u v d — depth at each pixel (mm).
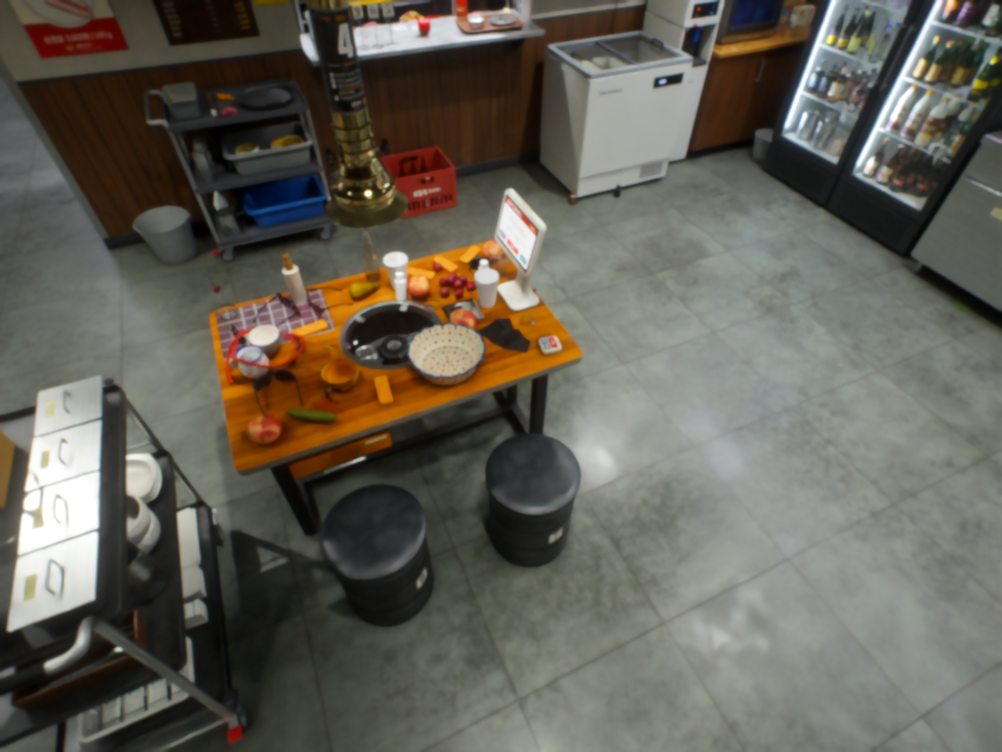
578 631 2068
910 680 1975
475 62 3843
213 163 3377
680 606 2135
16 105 5122
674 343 3120
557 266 3594
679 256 3684
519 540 2081
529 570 2222
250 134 3444
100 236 3581
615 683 1952
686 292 3428
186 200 3652
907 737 1860
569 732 1852
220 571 2207
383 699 1911
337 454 1827
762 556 2276
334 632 2056
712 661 2005
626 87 3674
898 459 2608
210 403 2785
